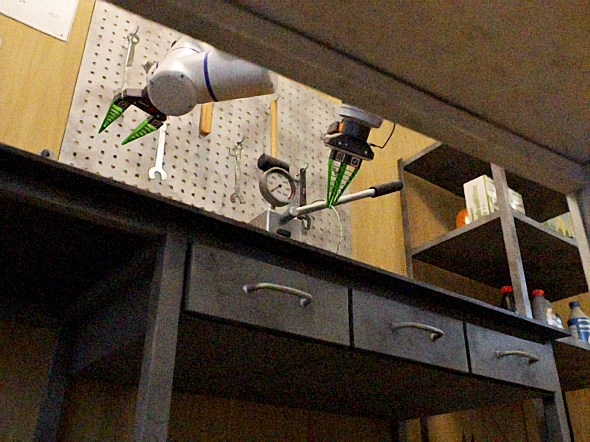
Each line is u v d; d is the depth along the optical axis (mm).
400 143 2727
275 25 627
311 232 2118
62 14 1820
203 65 1112
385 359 1216
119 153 1742
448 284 2547
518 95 737
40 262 1182
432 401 1633
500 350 1450
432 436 2137
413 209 2595
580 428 2770
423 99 721
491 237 2254
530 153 808
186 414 1586
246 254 1093
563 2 605
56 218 1010
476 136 753
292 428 1778
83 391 1444
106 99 1785
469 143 766
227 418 1657
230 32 594
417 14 620
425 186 2722
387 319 1237
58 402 1332
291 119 2283
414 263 2454
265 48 613
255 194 2018
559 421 1520
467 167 2613
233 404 1685
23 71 1667
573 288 2740
